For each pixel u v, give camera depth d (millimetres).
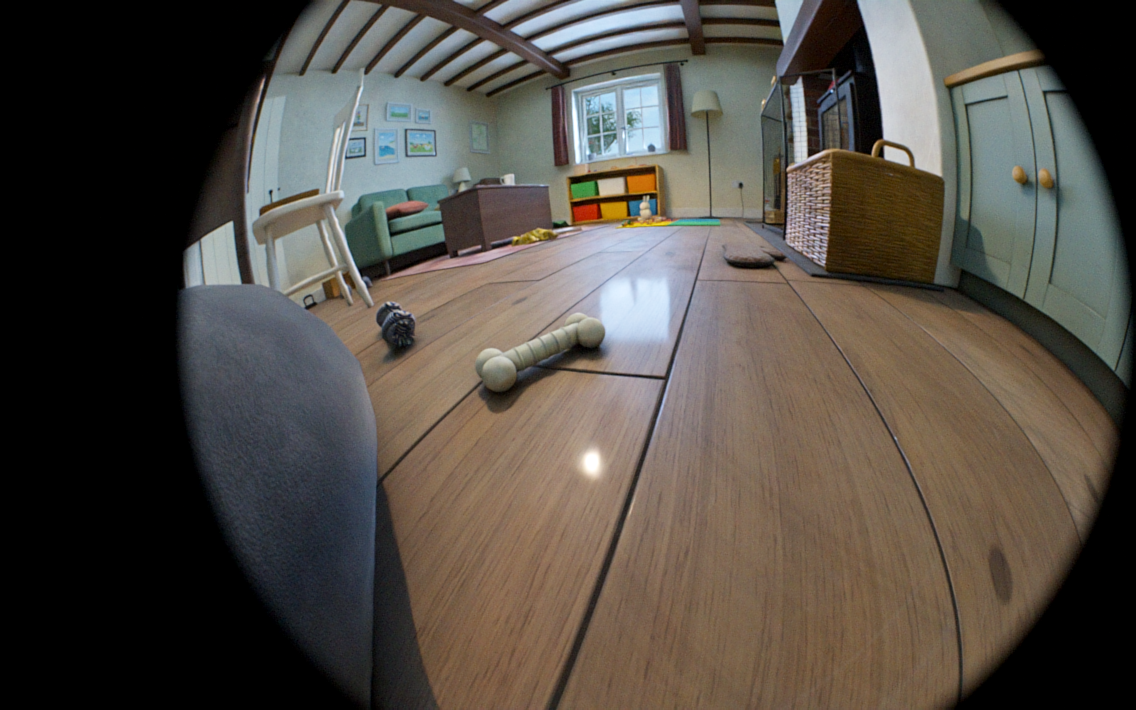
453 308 523
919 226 460
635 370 276
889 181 444
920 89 351
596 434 200
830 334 321
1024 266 222
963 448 125
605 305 456
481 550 109
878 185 454
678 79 2464
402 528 106
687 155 2972
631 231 1750
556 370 283
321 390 65
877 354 268
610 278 626
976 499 85
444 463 164
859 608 67
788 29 1121
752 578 98
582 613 86
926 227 455
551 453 182
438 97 1985
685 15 1507
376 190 1683
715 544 119
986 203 309
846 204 500
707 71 2413
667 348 313
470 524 123
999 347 233
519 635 70
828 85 1204
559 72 2484
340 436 68
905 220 468
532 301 508
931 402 181
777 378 248
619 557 115
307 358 62
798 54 971
